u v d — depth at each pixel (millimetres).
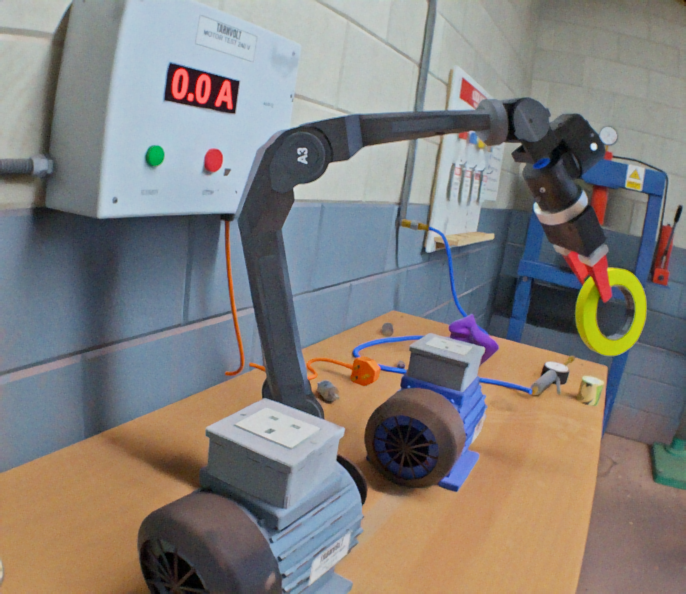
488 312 3187
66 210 566
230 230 916
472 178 2069
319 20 977
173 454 719
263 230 555
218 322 948
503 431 931
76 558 485
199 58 599
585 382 1098
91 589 448
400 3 1250
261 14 829
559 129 608
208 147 657
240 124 698
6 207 545
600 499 2327
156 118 570
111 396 761
